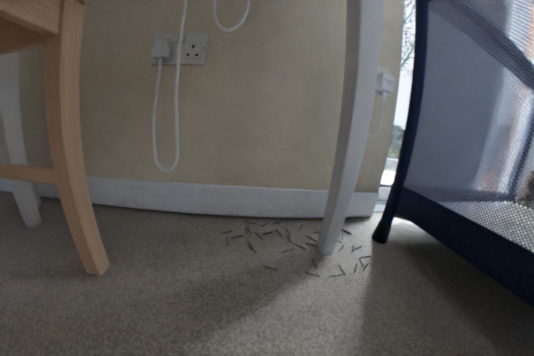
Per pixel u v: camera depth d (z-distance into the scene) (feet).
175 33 1.177
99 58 1.155
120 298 0.715
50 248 0.852
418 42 0.976
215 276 1.005
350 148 1.030
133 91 1.303
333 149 1.662
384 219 1.417
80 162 0.679
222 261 1.140
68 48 0.480
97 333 0.514
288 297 0.906
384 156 1.747
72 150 0.621
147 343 0.549
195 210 1.668
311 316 0.788
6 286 0.507
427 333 0.610
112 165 1.469
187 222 1.535
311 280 1.037
